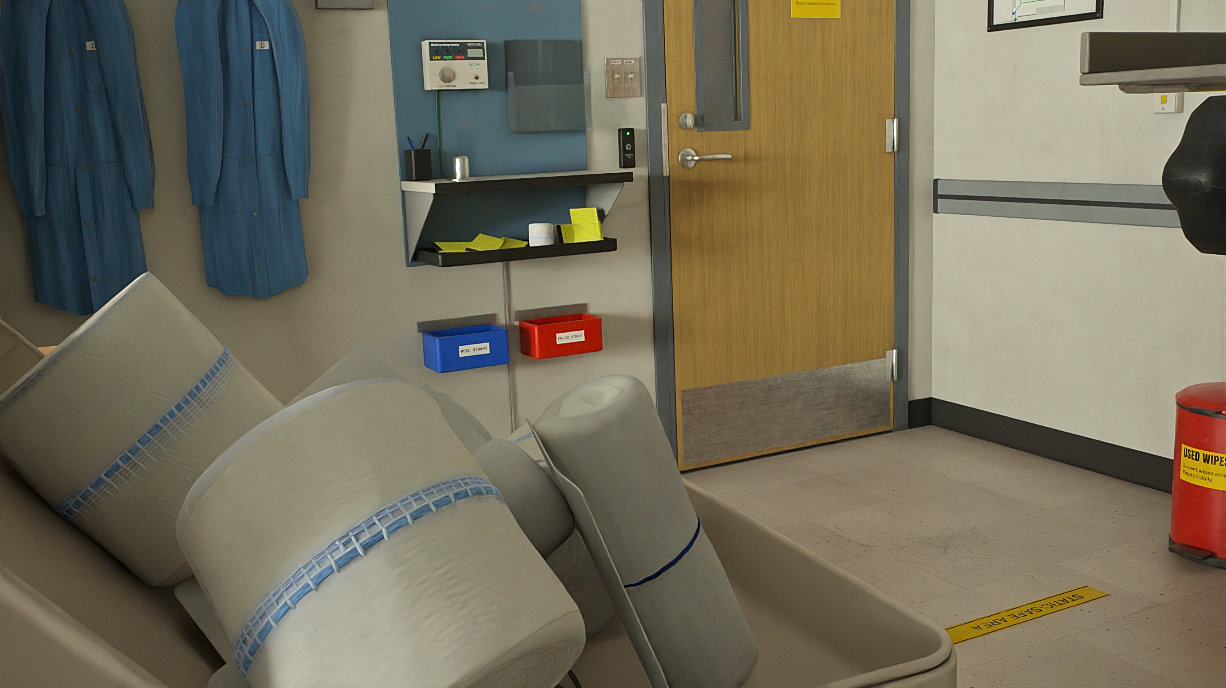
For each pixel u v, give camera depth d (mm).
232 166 2950
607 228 3559
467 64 3213
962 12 3932
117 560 358
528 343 3405
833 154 3908
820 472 3763
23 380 321
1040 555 2986
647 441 337
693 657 354
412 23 3176
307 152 3051
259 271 3030
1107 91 3463
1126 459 3554
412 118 3213
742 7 3658
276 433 252
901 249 4106
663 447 343
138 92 2844
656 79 3553
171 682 305
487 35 3281
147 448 332
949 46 4003
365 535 239
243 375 364
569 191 3468
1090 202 3536
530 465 319
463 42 3199
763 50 3720
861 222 4005
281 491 246
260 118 2964
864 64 3917
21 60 2669
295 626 235
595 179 3191
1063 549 3020
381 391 267
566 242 3330
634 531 339
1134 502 3358
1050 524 3207
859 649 378
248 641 242
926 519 3286
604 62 3476
